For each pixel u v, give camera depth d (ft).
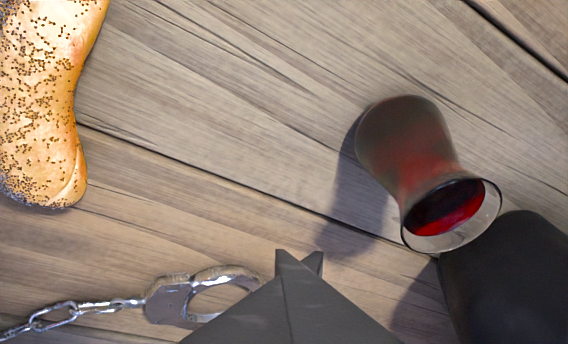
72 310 1.329
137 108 1.055
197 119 1.103
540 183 1.506
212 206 1.273
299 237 1.419
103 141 1.088
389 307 1.743
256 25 1.001
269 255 1.437
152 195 1.208
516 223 1.479
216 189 1.241
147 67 1.004
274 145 1.195
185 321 1.472
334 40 1.060
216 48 1.012
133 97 1.037
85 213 1.196
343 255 1.512
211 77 1.049
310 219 1.383
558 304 1.259
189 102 1.073
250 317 0.235
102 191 1.167
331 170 1.286
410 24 1.078
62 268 1.287
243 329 0.223
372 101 1.181
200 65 1.026
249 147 1.182
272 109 1.131
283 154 1.219
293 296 0.258
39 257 1.248
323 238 1.444
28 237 1.202
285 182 1.276
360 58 1.101
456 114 1.264
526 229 1.442
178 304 1.418
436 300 1.782
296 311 0.242
